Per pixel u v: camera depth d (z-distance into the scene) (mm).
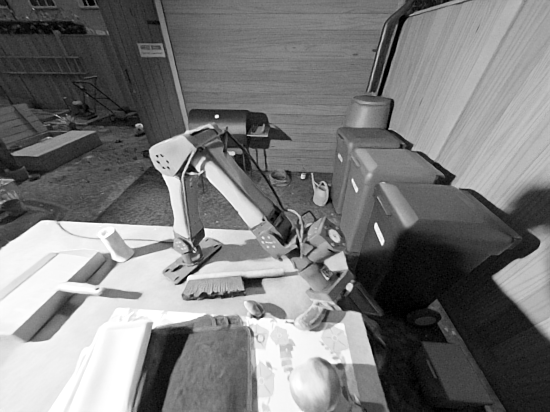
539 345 960
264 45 2273
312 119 2722
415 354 1196
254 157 3114
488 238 888
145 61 2692
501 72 1179
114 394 369
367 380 423
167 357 439
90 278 609
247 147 2728
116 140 4168
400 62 2219
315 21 2124
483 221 945
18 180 2936
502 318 1117
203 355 443
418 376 1167
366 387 415
